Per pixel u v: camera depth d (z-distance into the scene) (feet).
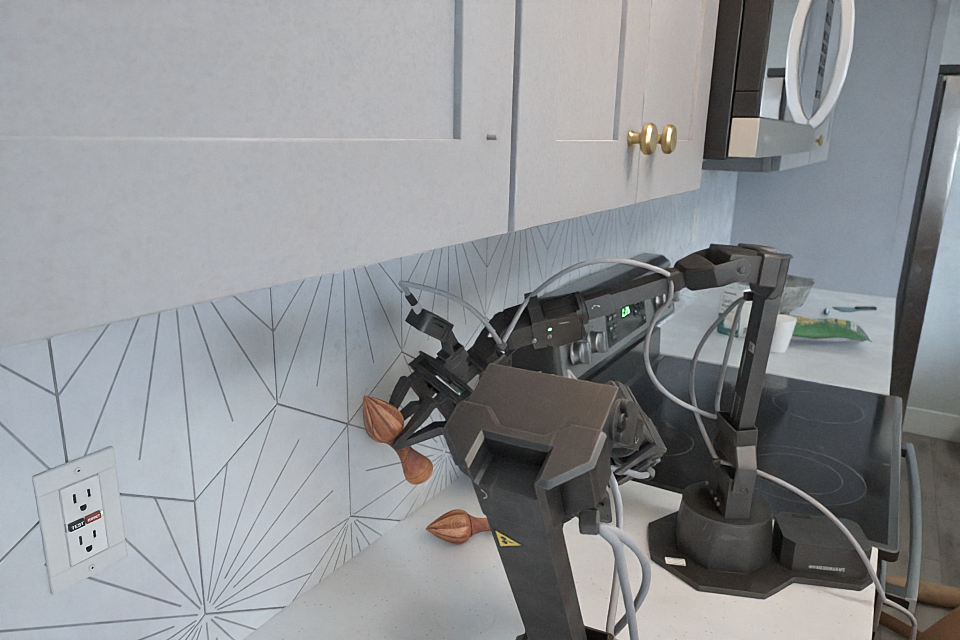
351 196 1.265
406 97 1.391
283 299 2.608
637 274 5.460
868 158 8.694
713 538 3.133
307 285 2.705
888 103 8.463
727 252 2.885
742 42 3.258
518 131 1.770
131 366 2.112
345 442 3.059
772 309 2.968
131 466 2.164
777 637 2.793
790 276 8.017
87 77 0.851
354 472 3.147
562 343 3.110
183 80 0.963
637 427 1.936
